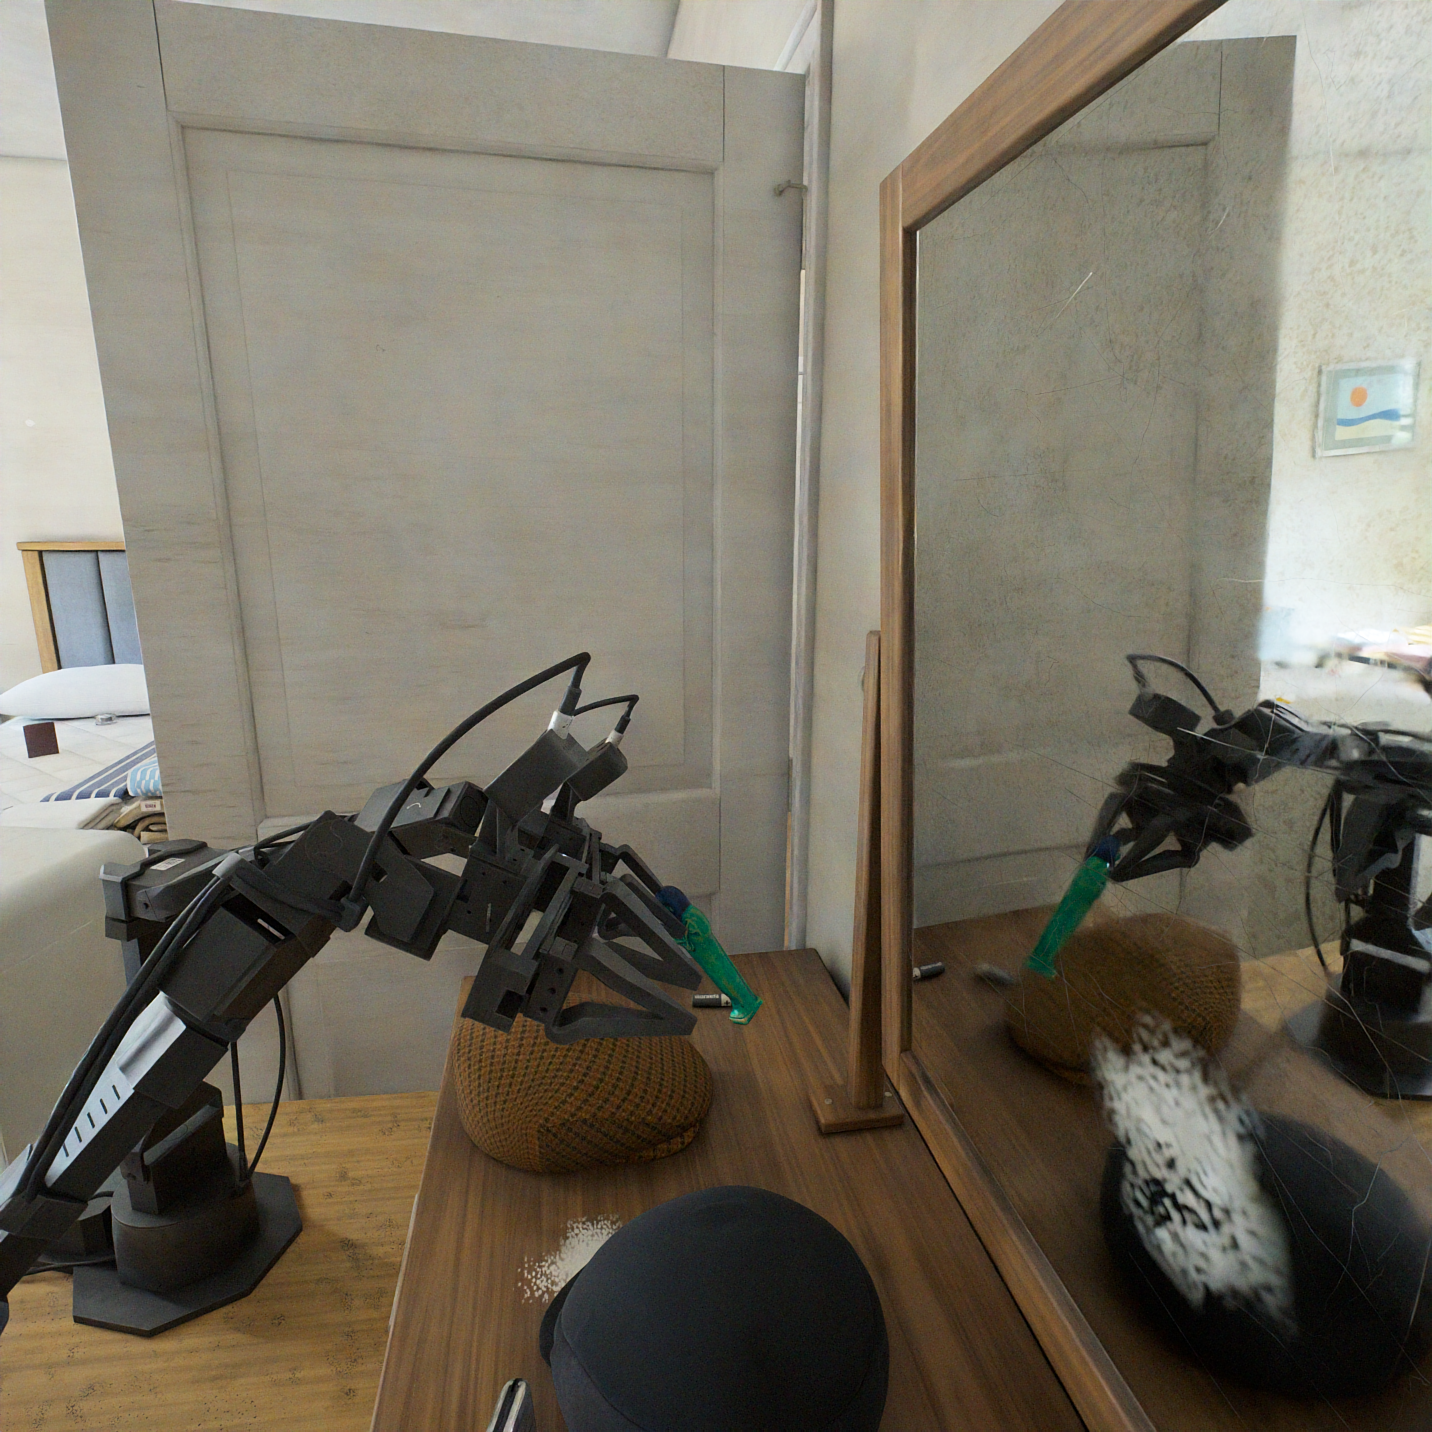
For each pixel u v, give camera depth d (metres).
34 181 3.560
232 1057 0.922
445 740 0.450
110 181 1.067
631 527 1.301
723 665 1.378
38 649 3.900
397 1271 0.936
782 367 1.293
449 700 1.300
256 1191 1.030
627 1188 0.834
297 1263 0.945
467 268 1.176
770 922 1.500
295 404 1.168
